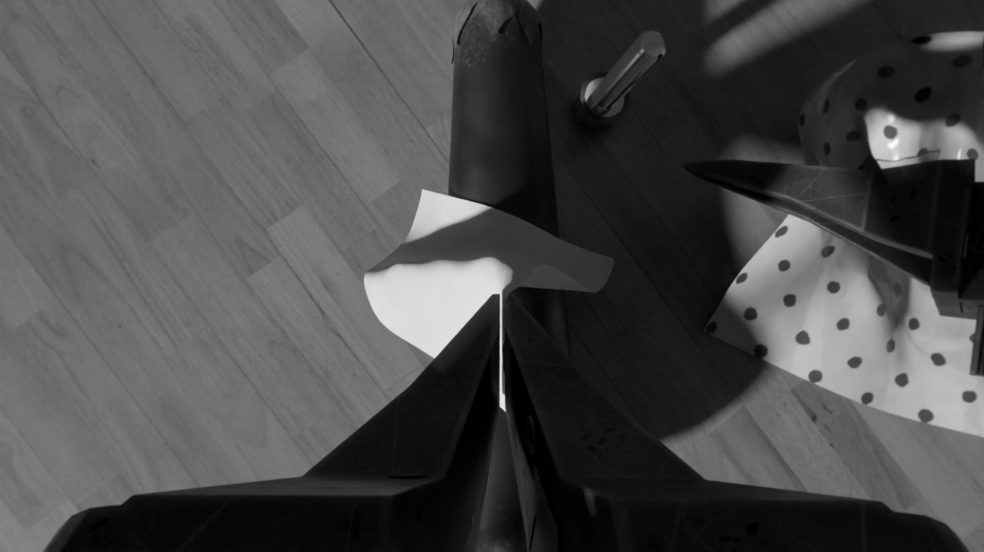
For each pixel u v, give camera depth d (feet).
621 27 0.857
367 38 0.827
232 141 0.805
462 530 0.288
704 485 0.208
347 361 0.801
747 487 0.203
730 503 0.166
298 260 0.803
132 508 0.167
